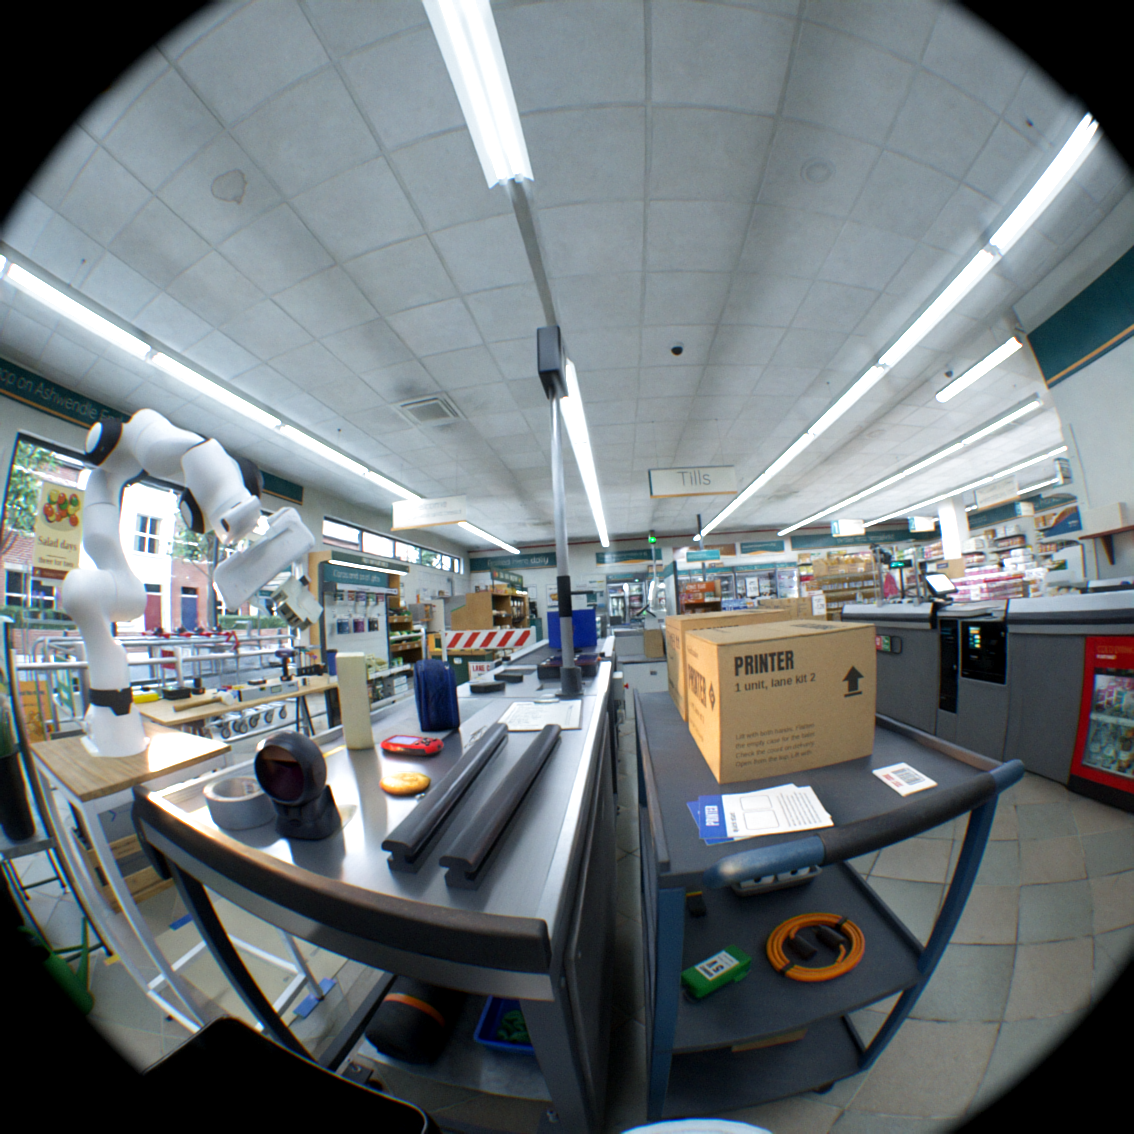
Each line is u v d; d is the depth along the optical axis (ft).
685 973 1.346
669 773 1.841
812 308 7.861
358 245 5.374
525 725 3.184
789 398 12.759
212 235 3.596
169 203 2.323
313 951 2.449
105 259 2.228
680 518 33.372
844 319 8.052
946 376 9.303
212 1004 0.990
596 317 8.724
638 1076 1.399
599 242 6.307
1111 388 2.869
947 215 3.743
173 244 3.202
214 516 1.568
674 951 0.984
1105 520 3.633
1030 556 15.960
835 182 4.095
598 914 1.658
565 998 0.810
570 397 10.910
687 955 1.564
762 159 4.019
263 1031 0.923
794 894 1.901
